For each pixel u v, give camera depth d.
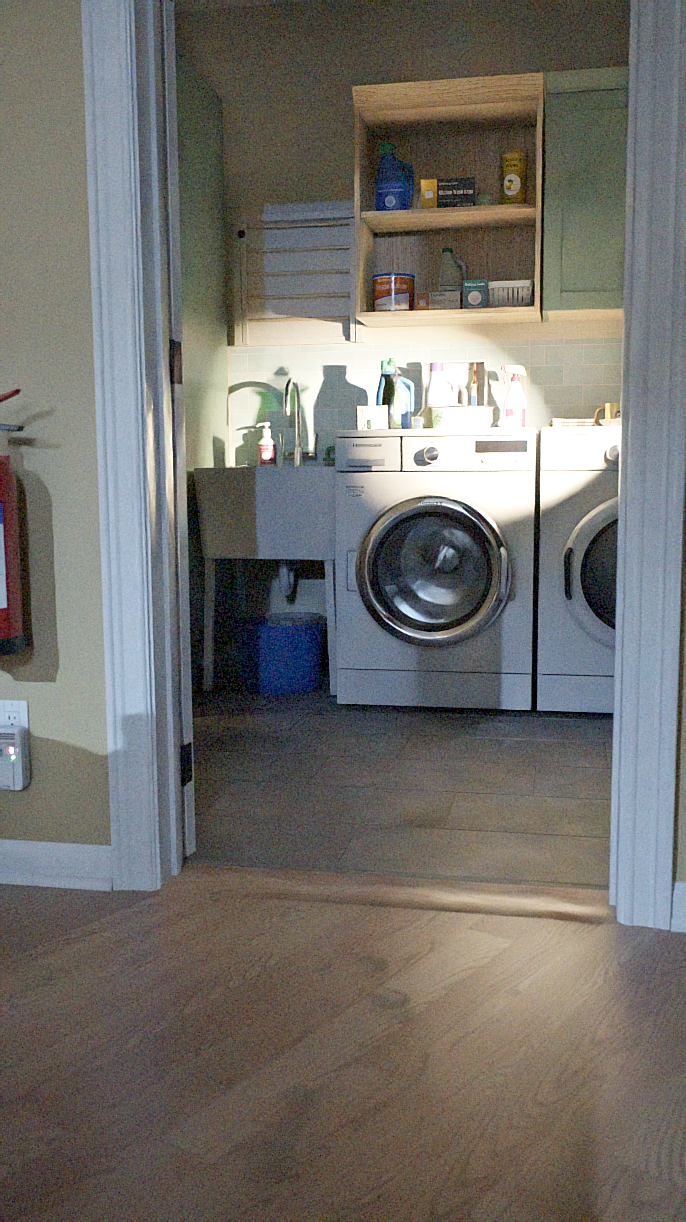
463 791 2.962
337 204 4.500
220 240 4.517
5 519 2.122
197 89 4.208
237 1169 1.377
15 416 2.221
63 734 2.290
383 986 1.857
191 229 4.170
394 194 4.253
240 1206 1.308
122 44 2.069
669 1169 1.371
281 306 4.588
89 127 2.093
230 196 4.580
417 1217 1.287
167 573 2.271
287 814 2.778
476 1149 1.414
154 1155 1.406
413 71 4.377
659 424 1.971
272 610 4.773
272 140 4.518
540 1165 1.381
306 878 2.331
